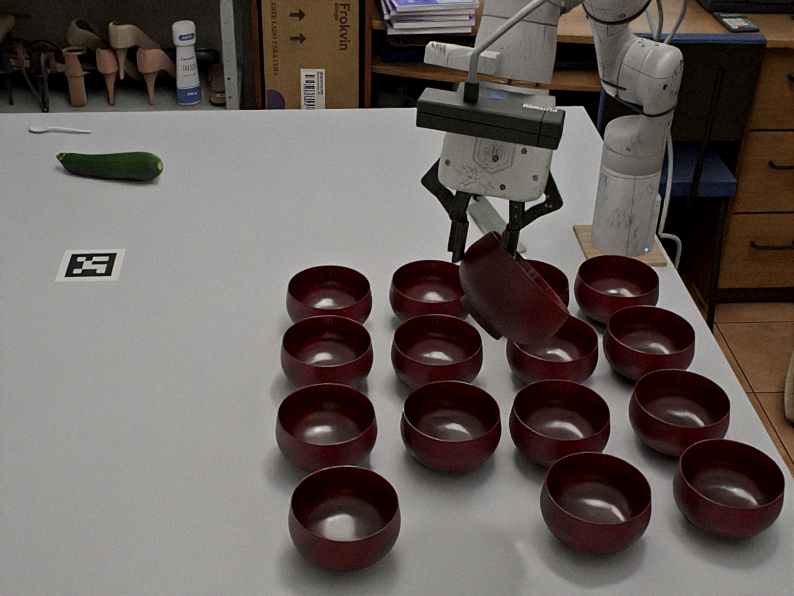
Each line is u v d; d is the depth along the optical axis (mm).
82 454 1306
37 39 3024
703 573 1167
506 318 1030
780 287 3160
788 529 1224
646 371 1395
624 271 1600
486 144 1006
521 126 919
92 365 1455
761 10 2806
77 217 1794
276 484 1269
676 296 1629
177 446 1322
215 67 2949
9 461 1292
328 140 2064
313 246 1730
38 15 2988
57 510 1225
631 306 1475
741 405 1412
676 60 1545
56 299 1587
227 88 2779
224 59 2737
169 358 1472
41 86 2763
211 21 3030
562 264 1700
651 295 1510
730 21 2719
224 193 1875
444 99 935
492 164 1009
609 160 1639
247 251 1713
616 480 1232
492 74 950
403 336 1445
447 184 1023
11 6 2969
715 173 2846
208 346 1497
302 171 1952
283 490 1261
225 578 1147
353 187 1904
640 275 1587
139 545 1184
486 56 941
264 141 2054
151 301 1588
